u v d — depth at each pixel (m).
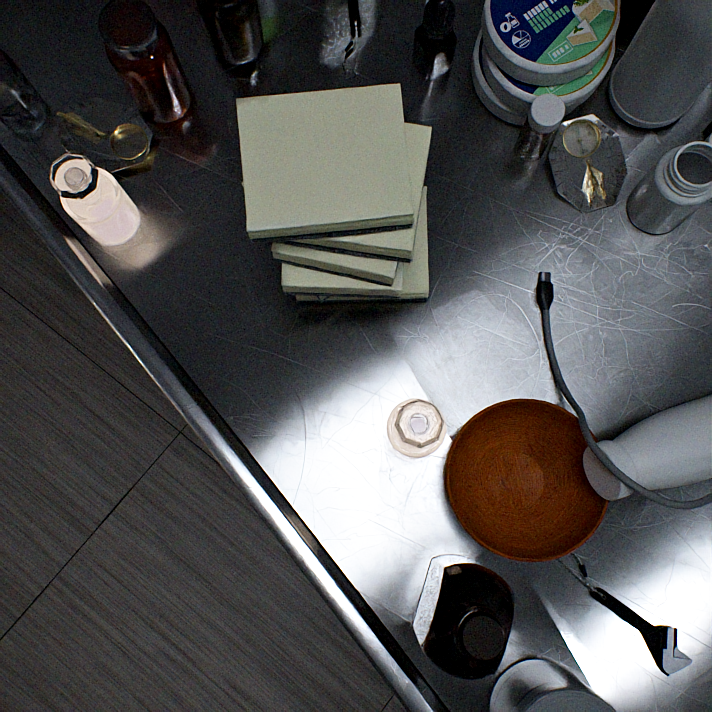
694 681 0.641
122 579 1.519
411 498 0.665
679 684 0.641
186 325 0.692
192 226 0.706
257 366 0.685
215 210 0.708
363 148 0.544
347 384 0.681
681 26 0.588
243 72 0.728
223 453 0.658
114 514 1.539
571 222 0.703
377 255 0.579
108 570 1.522
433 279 0.696
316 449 0.673
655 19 0.611
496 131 0.718
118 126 0.711
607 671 0.642
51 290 1.614
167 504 1.541
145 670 1.492
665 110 0.680
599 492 0.600
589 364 0.683
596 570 0.654
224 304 0.694
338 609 0.636
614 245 0.699
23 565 1.525
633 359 0.683
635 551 0.657
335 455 0.672
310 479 0.669
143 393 1.577
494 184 0.710
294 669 1.489
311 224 0.535
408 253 0.568
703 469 0.590
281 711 1.478
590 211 0.705
